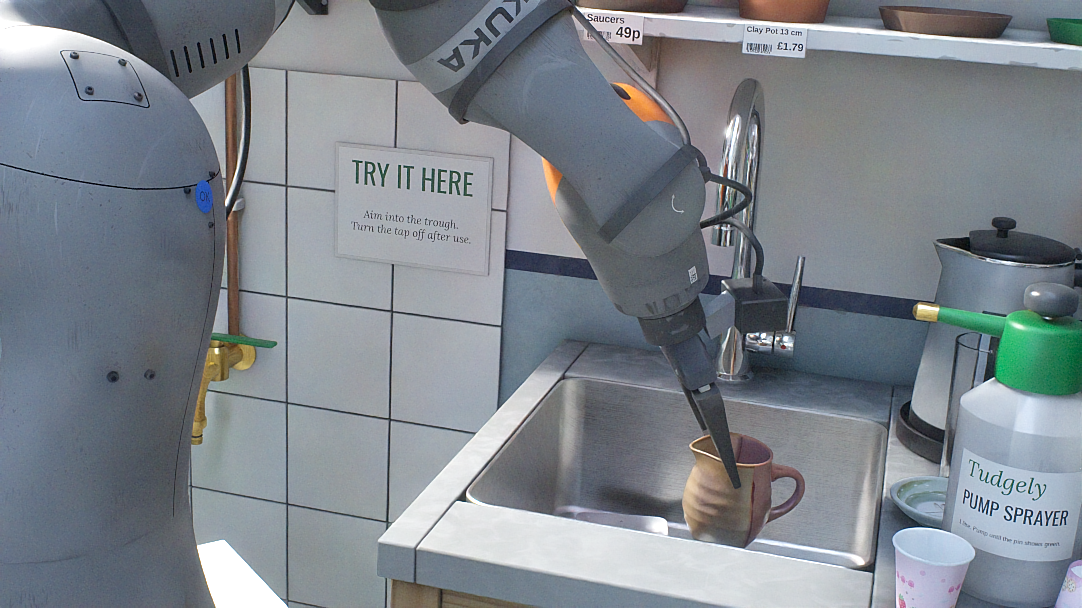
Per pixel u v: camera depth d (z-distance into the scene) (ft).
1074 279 4.305
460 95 3.556
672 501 5.034
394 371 5.696
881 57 4.836
